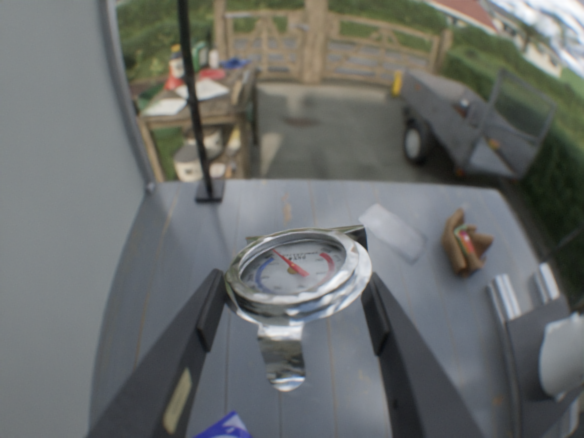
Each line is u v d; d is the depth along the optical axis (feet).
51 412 0.487
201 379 1.015
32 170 0.660
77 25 0.679
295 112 8.823
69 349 0.793
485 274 1.401
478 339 1.103
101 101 1.107
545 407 0.533
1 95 0.383
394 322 0.242
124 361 1.011
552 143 4.253
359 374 1.054
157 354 0.199
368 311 0.306
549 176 4.651
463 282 1.373
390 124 8.693
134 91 8.897
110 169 1.311
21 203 0.605
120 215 1.453
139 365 0.182
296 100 9.566
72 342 0.832
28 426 0.298
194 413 0.893
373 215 1.732
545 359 0.731
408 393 0.168
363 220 1.699
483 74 6.867
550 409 0.500
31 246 0.663
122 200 1.476
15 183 0.562
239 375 1.047
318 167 6.715
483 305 1.249
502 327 1.087
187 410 0.192
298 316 0.284
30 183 0.655
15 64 0.397
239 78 4.592
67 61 0.721
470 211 1.803
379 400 0.954
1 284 0.457
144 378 0.170
